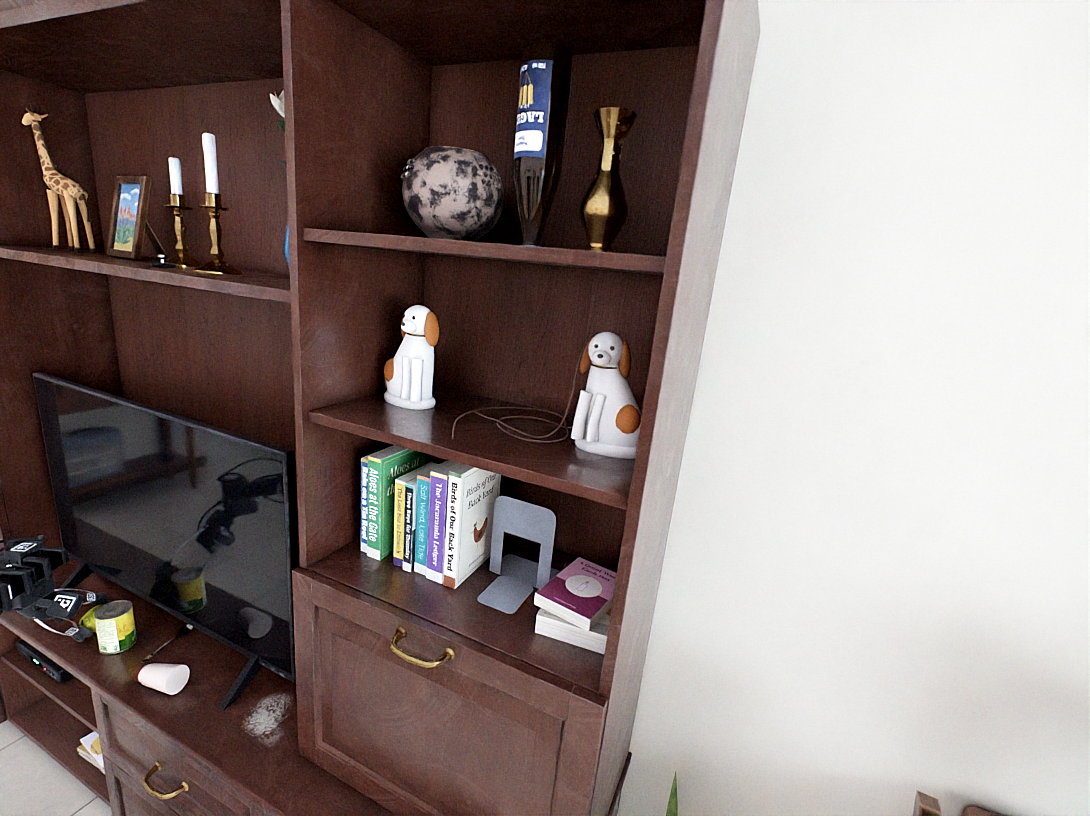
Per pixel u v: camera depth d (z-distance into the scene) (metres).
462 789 0.874
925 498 0.846
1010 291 0.748
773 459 0.934
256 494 1.085
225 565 1.189
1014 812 0.886
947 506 0.836
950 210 0.758
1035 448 0.773
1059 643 0.810
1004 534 0.811
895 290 0.806
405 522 0.950
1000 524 0.811
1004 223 0.736
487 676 0.795
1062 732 0.833
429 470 0.948
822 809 1.032
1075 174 0.695
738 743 1.080
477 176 0.799
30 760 1.559
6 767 1.533
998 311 0.758
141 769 1.212
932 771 0.929
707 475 0.991
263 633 1.181
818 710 0.994
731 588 1.017
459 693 0.831
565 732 0.752
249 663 1.202
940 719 0.905
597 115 0.741
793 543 0.949
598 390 0.796
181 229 1.205
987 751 0.884
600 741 0.744
